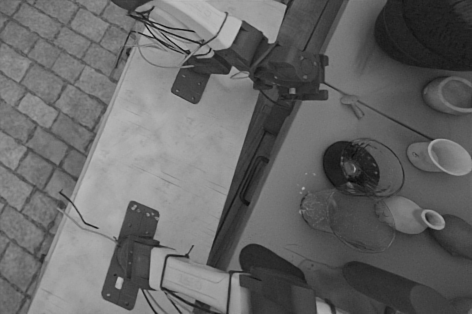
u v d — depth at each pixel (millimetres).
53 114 1930
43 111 1934
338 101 1090
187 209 999
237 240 1005
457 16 874
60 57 2014
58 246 979
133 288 943
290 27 1811
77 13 2085
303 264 979
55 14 2081
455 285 975
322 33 1801
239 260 981
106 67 1993
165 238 981
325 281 970
